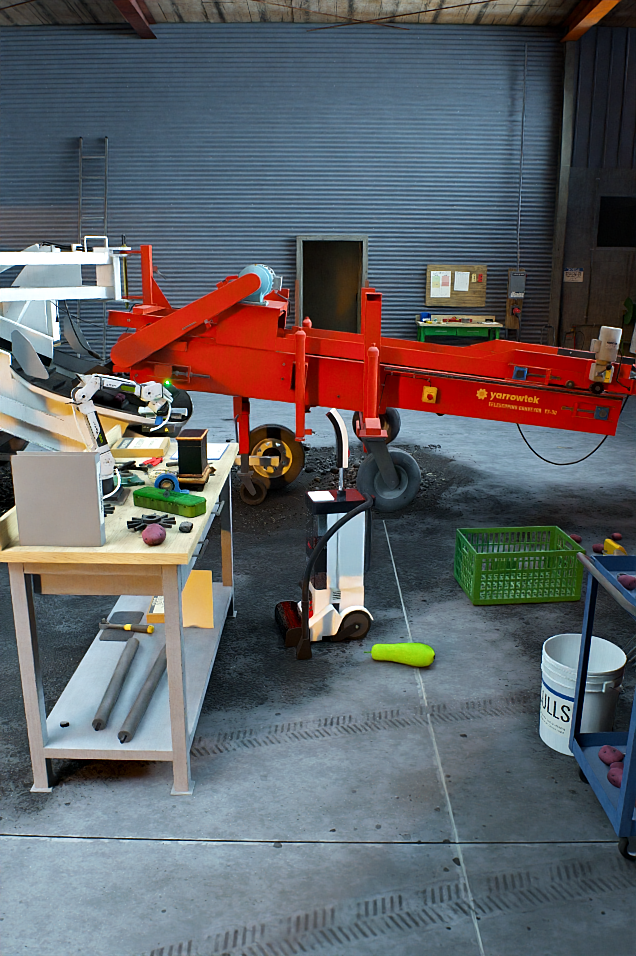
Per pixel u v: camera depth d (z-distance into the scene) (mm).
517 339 11923
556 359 5155
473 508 5778
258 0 10080
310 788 2685
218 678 3399
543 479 6564
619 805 2272
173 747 2604
